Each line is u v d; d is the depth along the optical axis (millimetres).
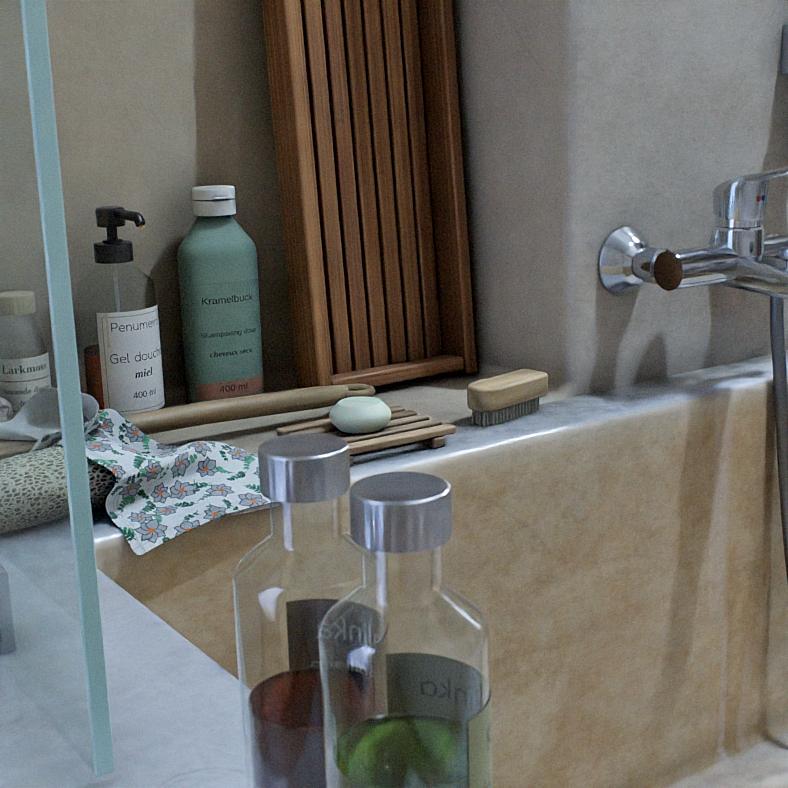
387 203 1181
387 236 1185
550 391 1144
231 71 1128
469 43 1168
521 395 1061
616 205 1121
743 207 1089
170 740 555
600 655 1119
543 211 1120
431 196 1216
